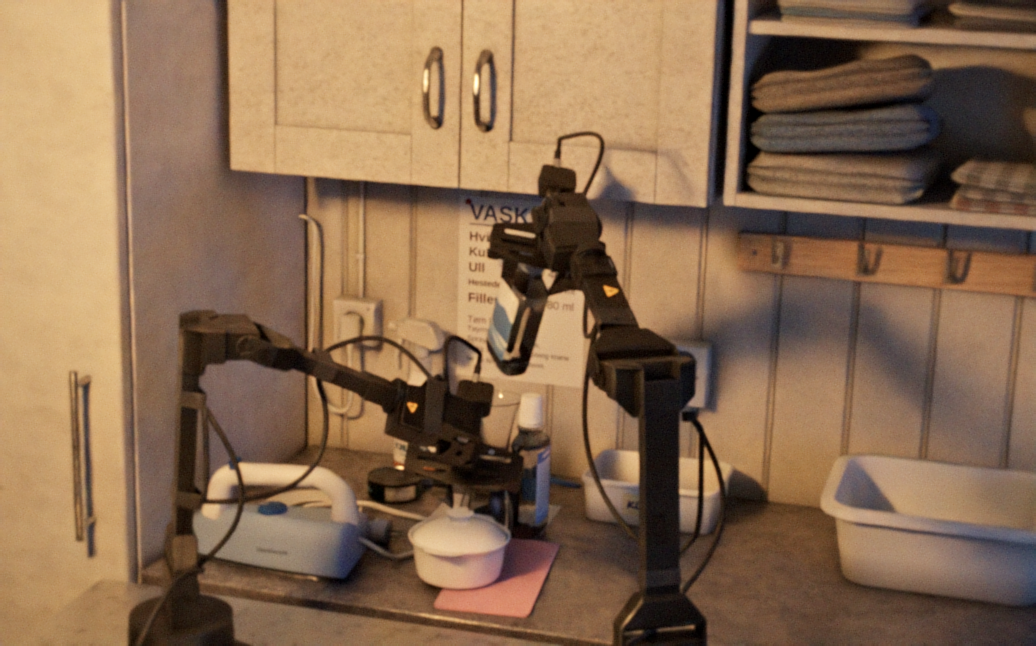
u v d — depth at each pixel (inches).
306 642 89.64
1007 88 100.70
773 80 94.59
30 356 95.64
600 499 106.57
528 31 96.04
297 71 100.45
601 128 96.14
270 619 92.20
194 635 82.73
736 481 111.72
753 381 109.87
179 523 82.85
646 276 110.26
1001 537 94.19
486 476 90.55
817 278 107.20
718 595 96.77
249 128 101.78
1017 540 93.98
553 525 106.25
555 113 96.69
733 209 107.69
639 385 76.38
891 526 96.58
